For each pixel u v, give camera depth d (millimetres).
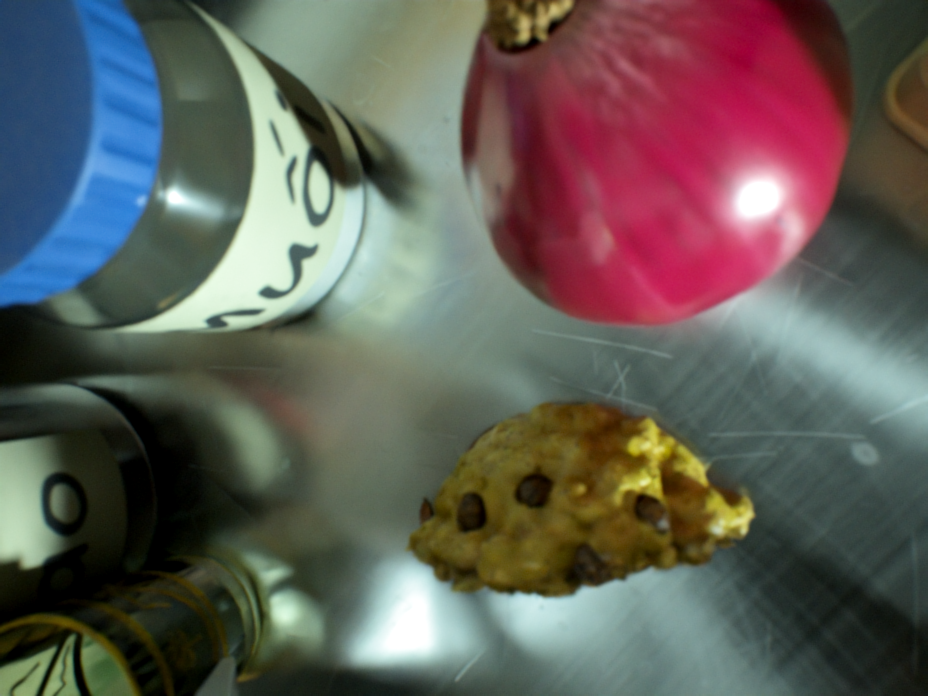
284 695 244
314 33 241
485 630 227
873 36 201
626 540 182
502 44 153
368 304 237
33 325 269
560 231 156
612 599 217
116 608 202
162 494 256
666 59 142
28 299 156
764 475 207
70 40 139
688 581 212
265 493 246
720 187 145
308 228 202
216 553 251
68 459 223
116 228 152
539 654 223
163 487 256
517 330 224
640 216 149
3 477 203
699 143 143
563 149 148
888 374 199
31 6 141
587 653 219
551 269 163
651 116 143
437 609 231
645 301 160
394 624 234
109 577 236
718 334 210
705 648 211
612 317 169
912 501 198
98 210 144
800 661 205
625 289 159
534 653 223
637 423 201
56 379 267
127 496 239
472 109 164
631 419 206
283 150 186
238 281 188
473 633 228
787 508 205
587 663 219
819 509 204
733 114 143
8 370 272
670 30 143
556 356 221
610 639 217
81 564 222
